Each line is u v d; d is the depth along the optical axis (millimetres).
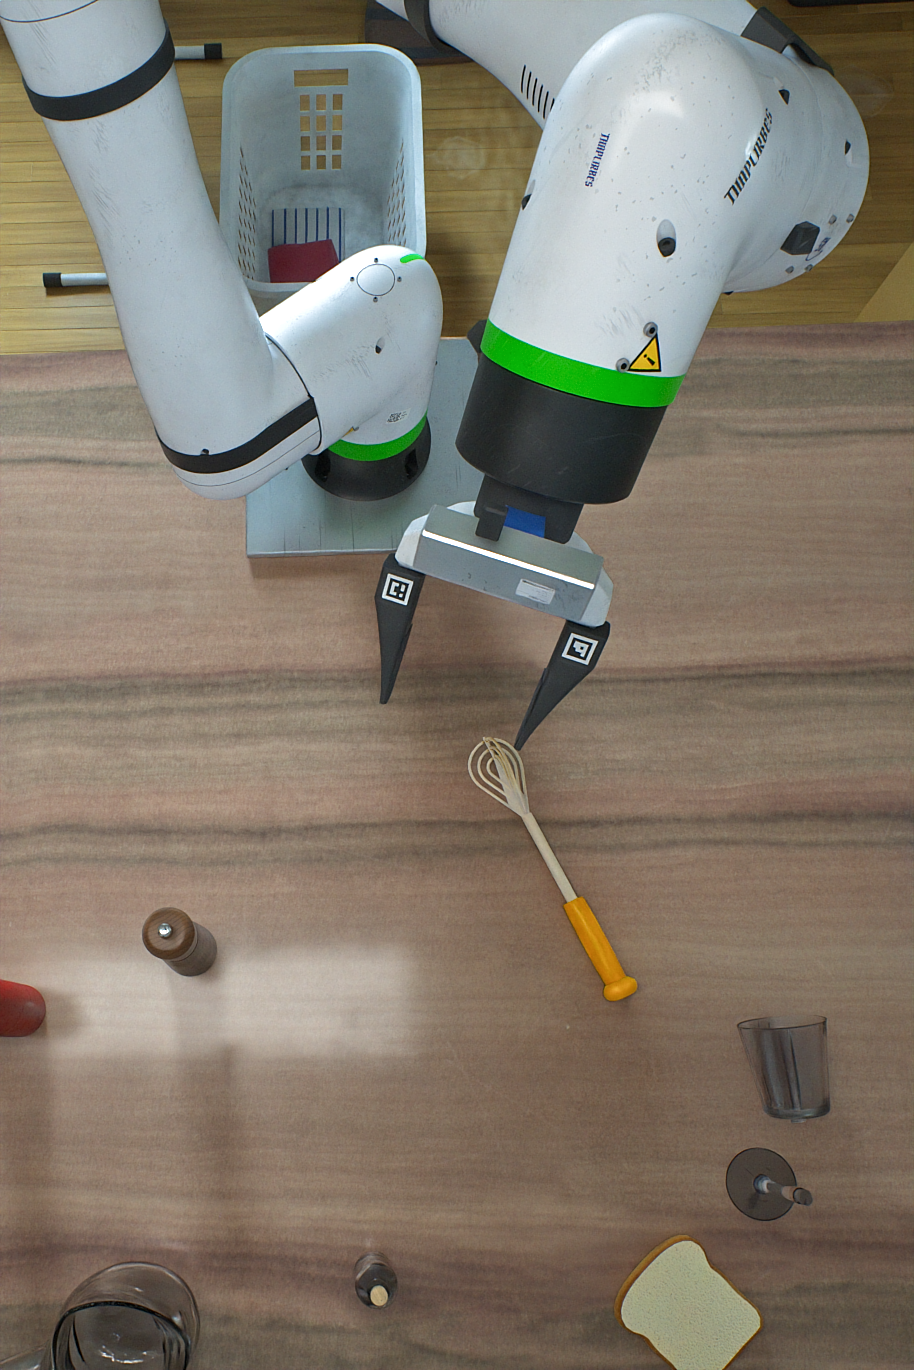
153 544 1132
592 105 404
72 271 2128
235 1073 995
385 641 612
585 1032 994
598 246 424
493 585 489
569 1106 978
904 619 1084
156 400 852
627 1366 923
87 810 1062
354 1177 969
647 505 1125
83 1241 962
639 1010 997
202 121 2210
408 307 900
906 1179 953
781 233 467
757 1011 993
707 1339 914
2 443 1169
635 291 430
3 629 1113
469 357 1164
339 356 891
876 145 2140
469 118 2190
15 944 1031
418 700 1079
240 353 822
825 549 1106
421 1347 932
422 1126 978
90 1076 998
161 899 1037
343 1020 1004
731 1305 920
